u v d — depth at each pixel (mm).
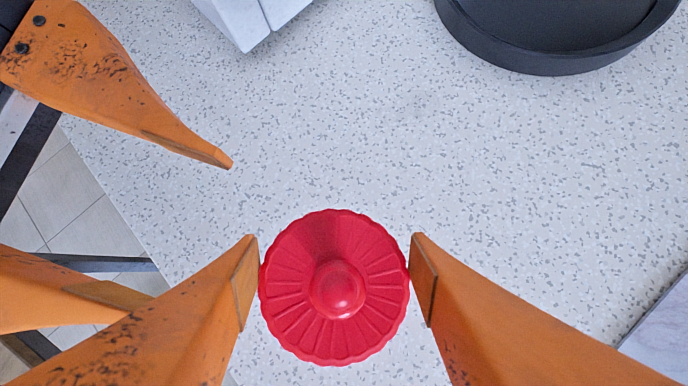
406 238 213
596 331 188
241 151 243
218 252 225
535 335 65
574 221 204
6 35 113
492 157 220
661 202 201
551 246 202
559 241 202
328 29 262
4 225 1278
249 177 237
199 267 224
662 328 181
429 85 239
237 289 91
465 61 241
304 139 239
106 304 100
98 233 1224
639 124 215
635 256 195
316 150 236
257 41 244
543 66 219
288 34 265
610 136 215
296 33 264
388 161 228
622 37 214
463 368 72
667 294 185
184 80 265
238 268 94
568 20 223
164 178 244
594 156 213
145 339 65
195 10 282
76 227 1241
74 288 101
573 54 210
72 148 1335
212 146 111
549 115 223
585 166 212
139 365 58
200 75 264
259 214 228
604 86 224
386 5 262
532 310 73
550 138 219
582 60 211
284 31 266
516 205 211
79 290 101
